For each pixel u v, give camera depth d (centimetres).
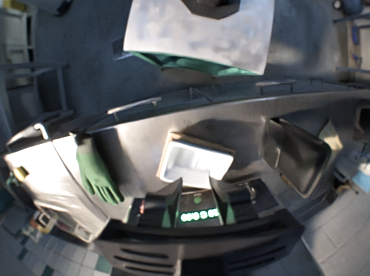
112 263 5.4
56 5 44.0
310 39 87.6
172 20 28.6
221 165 22.3
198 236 6.4
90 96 98.6
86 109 103.0
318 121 25.3
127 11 72.6
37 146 21.7
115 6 68.4
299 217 40.5
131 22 27.4
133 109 49.7
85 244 38.0
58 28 63.1
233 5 26.5
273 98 22.0
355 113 26.0
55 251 27.8
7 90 41.6
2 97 23.7
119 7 69.6
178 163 23.2
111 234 5.8
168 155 19.3
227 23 29.8
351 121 27.3
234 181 29.9
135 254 5.1
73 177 27.4
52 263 20.6
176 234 6.5
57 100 93.8
